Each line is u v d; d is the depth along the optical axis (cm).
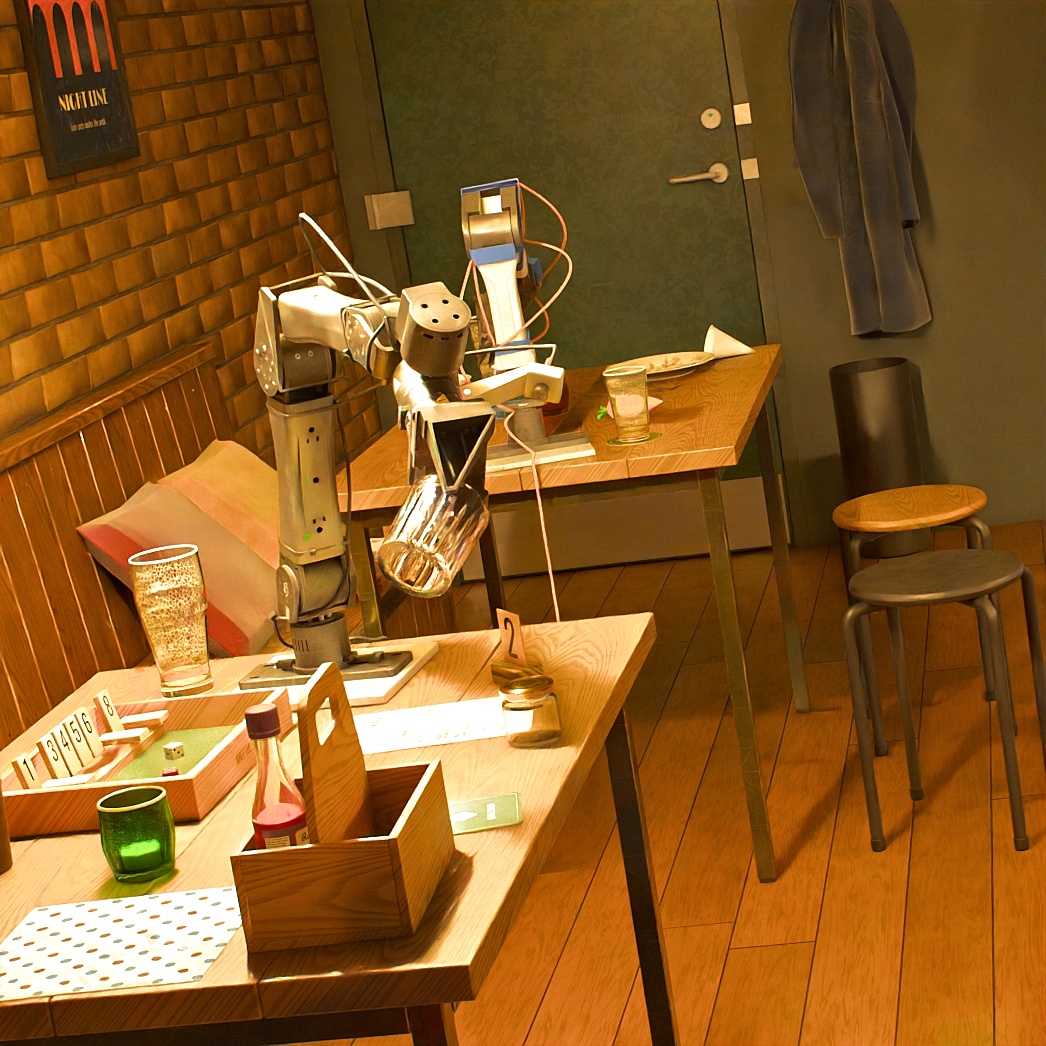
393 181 643.2
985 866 405.4
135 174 494.3
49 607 407.5
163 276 504.6
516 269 420.0
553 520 655.5
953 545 626.6
